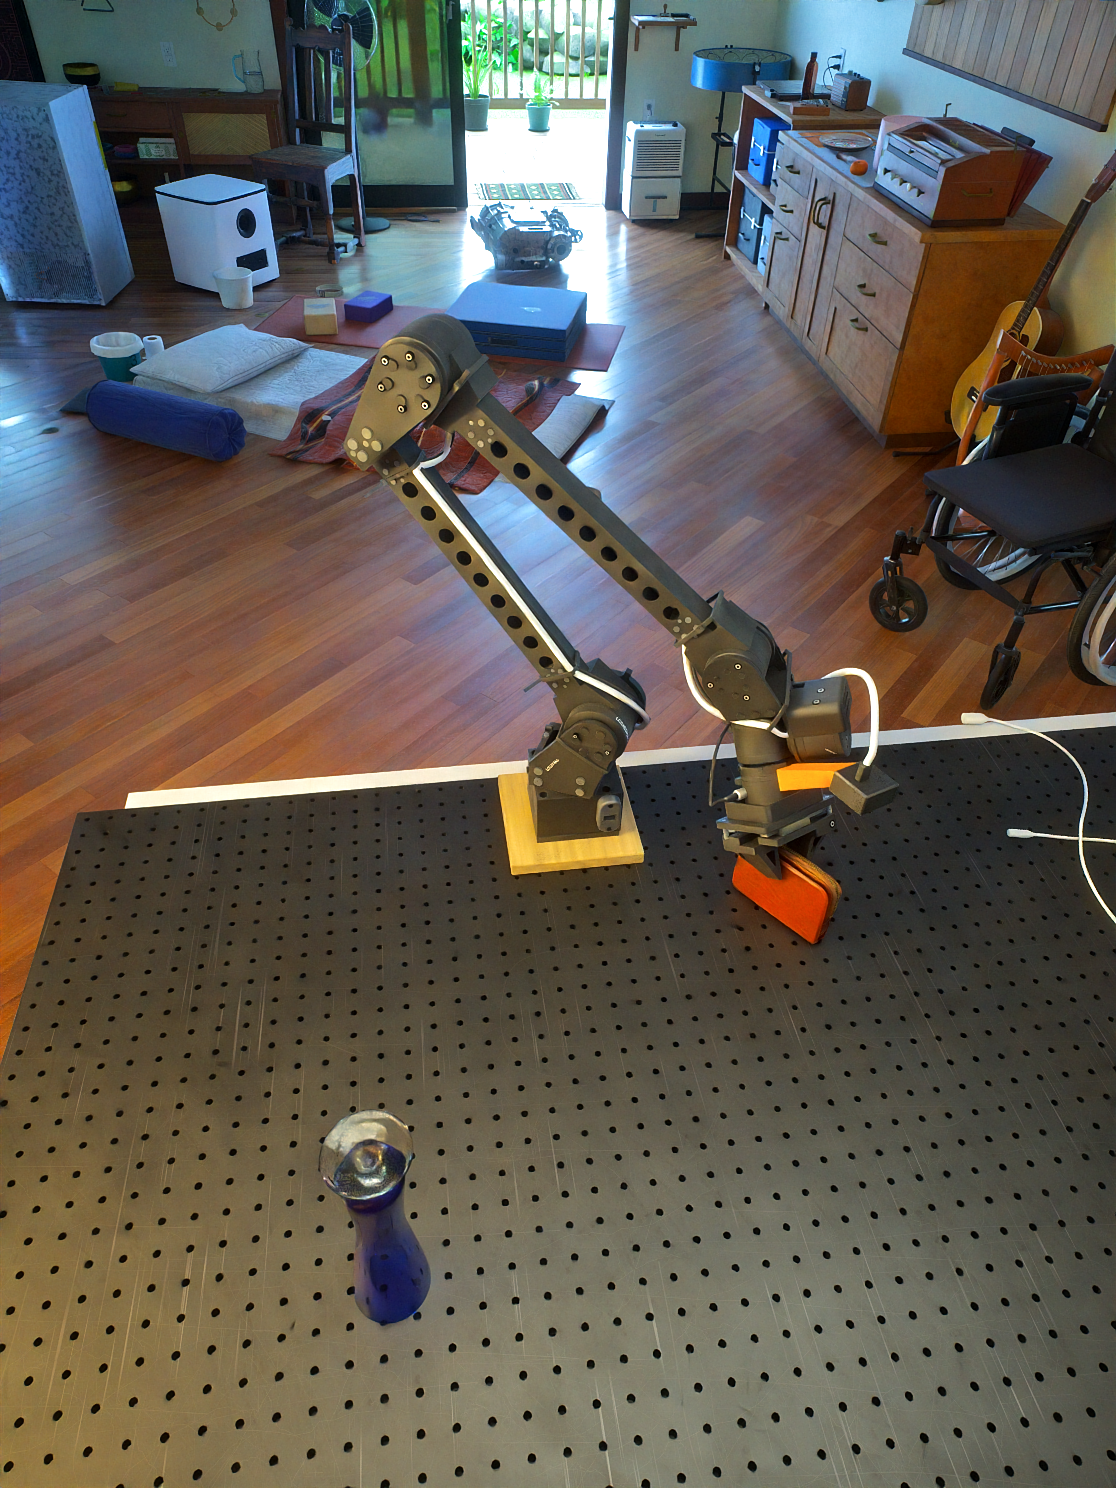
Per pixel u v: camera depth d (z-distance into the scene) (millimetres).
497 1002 1001
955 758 1293
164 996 999
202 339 4310
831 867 1147
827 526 3611
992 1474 723
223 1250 821
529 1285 806
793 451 4067
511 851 1131
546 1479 713
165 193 5079
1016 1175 884
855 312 4169
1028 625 3161
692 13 6153
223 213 5043
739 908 1099
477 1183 865
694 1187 867
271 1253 820
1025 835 1184
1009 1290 813
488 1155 884
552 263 5863
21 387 4342
